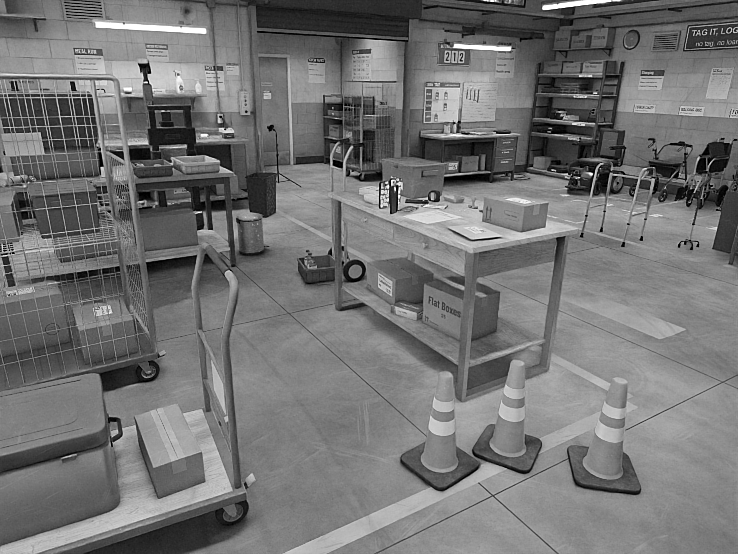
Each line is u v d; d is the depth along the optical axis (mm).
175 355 3306
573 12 9500
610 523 2089
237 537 1998
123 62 6372
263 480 2285
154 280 4528
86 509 1799
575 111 9747
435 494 2221
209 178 4539
